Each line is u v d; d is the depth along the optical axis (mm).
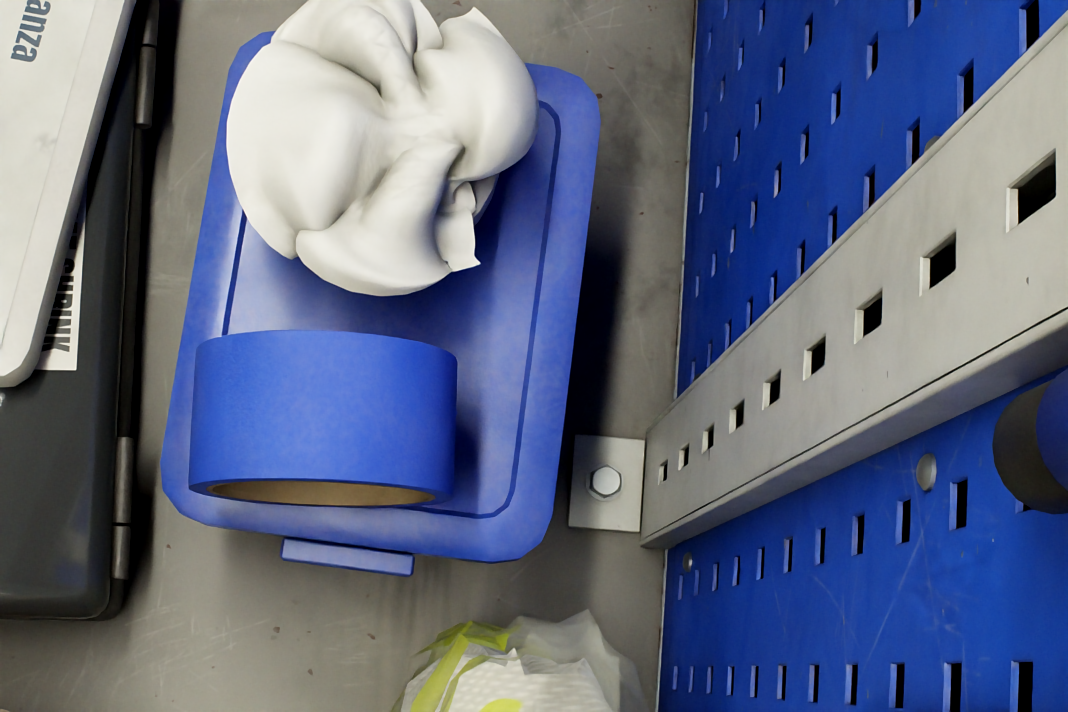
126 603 691
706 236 678
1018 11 318
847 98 454
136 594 692
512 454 600
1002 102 289
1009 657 294
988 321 288
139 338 713
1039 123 270
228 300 602
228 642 691
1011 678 292
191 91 736
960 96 354
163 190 727
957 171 312
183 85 737
